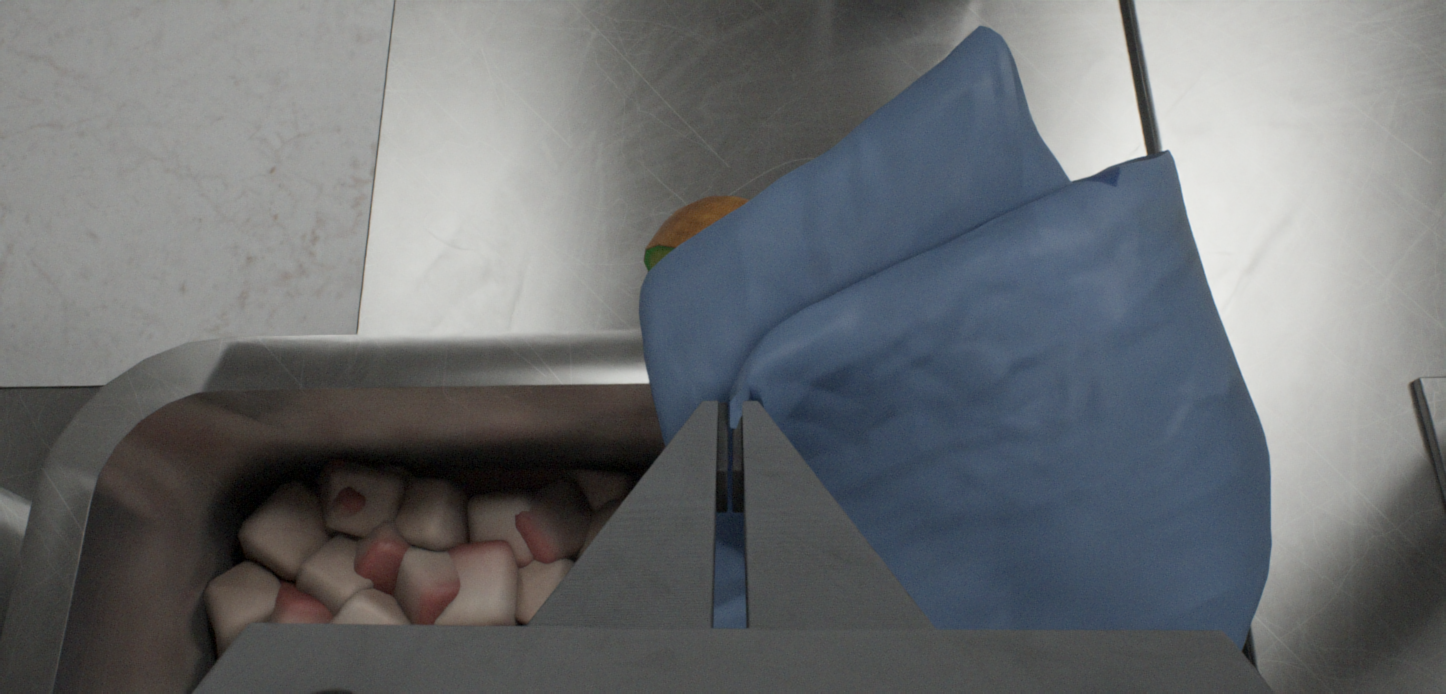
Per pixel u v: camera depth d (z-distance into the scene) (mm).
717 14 393
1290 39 382
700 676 94
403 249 362
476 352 241
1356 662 305
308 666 96
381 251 361
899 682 93
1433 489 322
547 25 393
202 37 394
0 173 375
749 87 381
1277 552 317
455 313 352
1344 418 331
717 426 192
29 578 225
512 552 277
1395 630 308
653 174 369
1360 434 329
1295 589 313
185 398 240
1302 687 303
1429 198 357
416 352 241
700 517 155
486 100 382
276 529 278
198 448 258
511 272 357
